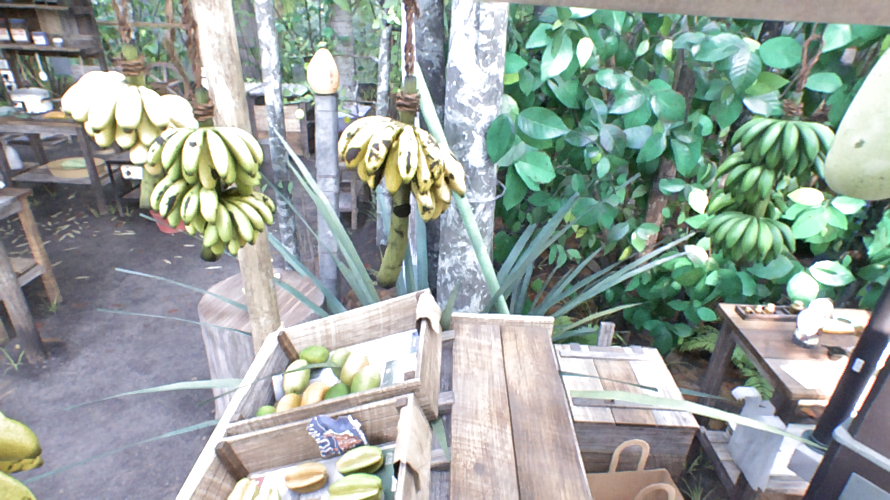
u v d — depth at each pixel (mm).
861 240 2749
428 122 1671
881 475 1128
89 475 2117
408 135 726
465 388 1306
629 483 1427
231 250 835
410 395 1137
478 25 1730
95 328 3015
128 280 3513
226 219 805
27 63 6920
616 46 2259
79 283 3460
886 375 1092
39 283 3447
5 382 2590
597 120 2197
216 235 805
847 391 1267
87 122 912
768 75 2065
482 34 1706
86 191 4984
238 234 844
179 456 2212
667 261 2554
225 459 1214
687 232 3955
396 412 1155
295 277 2379
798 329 1742
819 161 1227
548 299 2855
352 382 1319
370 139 742
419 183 741
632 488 1438
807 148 1173
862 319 1893
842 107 2281
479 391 1297
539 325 1567
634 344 3018
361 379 1304
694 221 2580
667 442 1720
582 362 1946
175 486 2077
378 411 1156
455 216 2008
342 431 1140
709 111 2243
